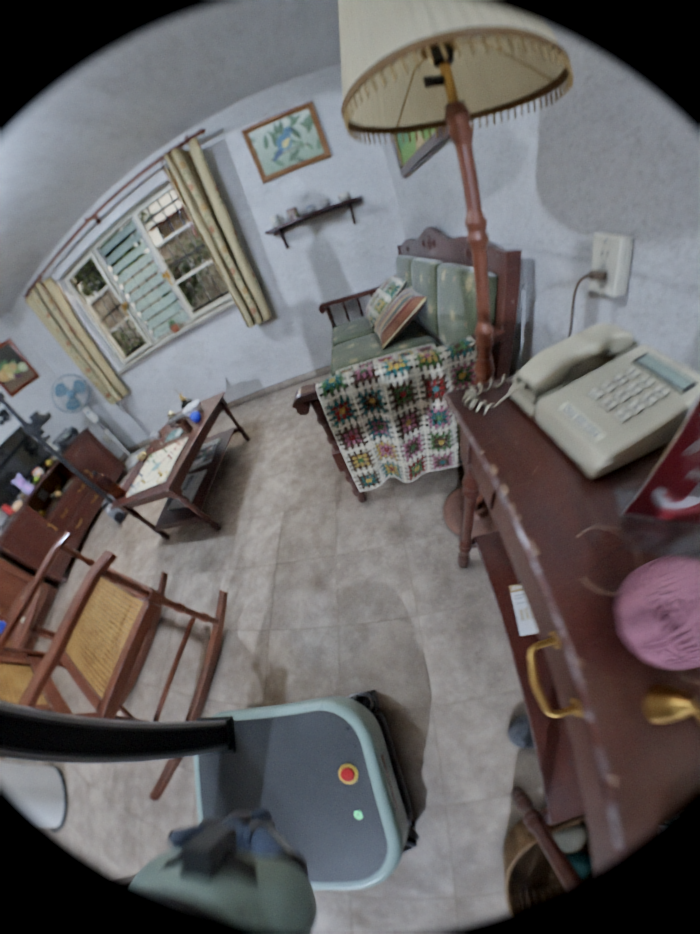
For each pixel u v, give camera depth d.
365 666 0.754
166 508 1.483
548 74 0.129
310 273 1.780
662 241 0.198
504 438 0.319
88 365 1.865
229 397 2.527
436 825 0.358
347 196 1.310
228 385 2.429
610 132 0.158
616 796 0.061
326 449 1.615
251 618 0.987
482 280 0.420
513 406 0.353
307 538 1.201
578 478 0.244
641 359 0.230
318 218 1.492
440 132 0.541
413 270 1.238
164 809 0.438
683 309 0.215
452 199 0.773
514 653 0.504
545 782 0.278
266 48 0.472
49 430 1.896
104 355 1.996
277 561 1.158
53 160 0.480
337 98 0.892
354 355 1.391
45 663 0.337
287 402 2.243
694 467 0.124
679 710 0.067
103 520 1.982
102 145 0.621
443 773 0.463
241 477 1.696
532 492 0.255
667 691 0.084
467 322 0.788
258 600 1.041
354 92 0.177
